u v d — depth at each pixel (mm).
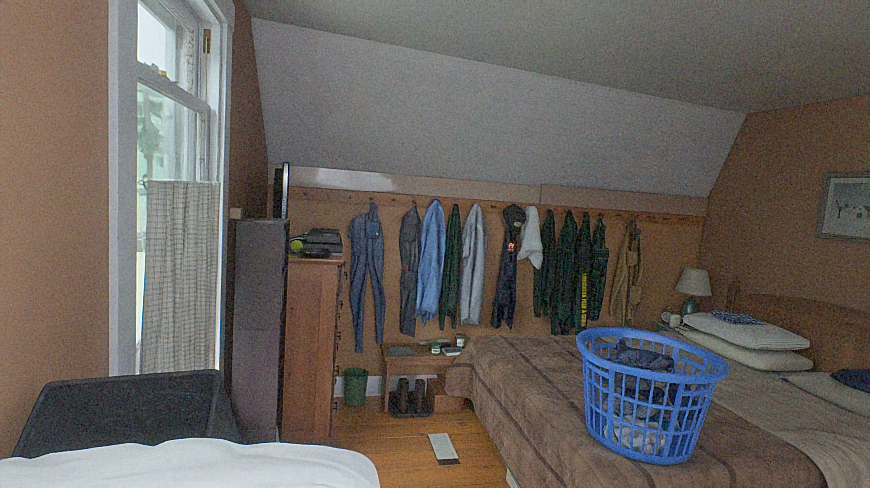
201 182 1364
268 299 2000
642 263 3749
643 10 1865
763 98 3119
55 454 357
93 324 891
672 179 3808
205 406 836
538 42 2340
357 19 2207
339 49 2518
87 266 859
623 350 1793
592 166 3576
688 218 3952
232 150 2030
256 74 2531
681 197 3900
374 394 3514
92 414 787
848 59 2251
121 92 920
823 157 3053
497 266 3639
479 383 2895
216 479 254
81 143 817
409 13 2083
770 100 3159
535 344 2990
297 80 2635
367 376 3342
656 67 2609
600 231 3726
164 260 1076
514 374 2470
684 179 3828
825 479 1817
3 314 642
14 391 673
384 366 3381
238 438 911
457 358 3190
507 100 3014
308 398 2475
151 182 1032
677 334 3348
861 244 2810
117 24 892
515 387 2357
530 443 2161
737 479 1718
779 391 2491
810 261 3103
